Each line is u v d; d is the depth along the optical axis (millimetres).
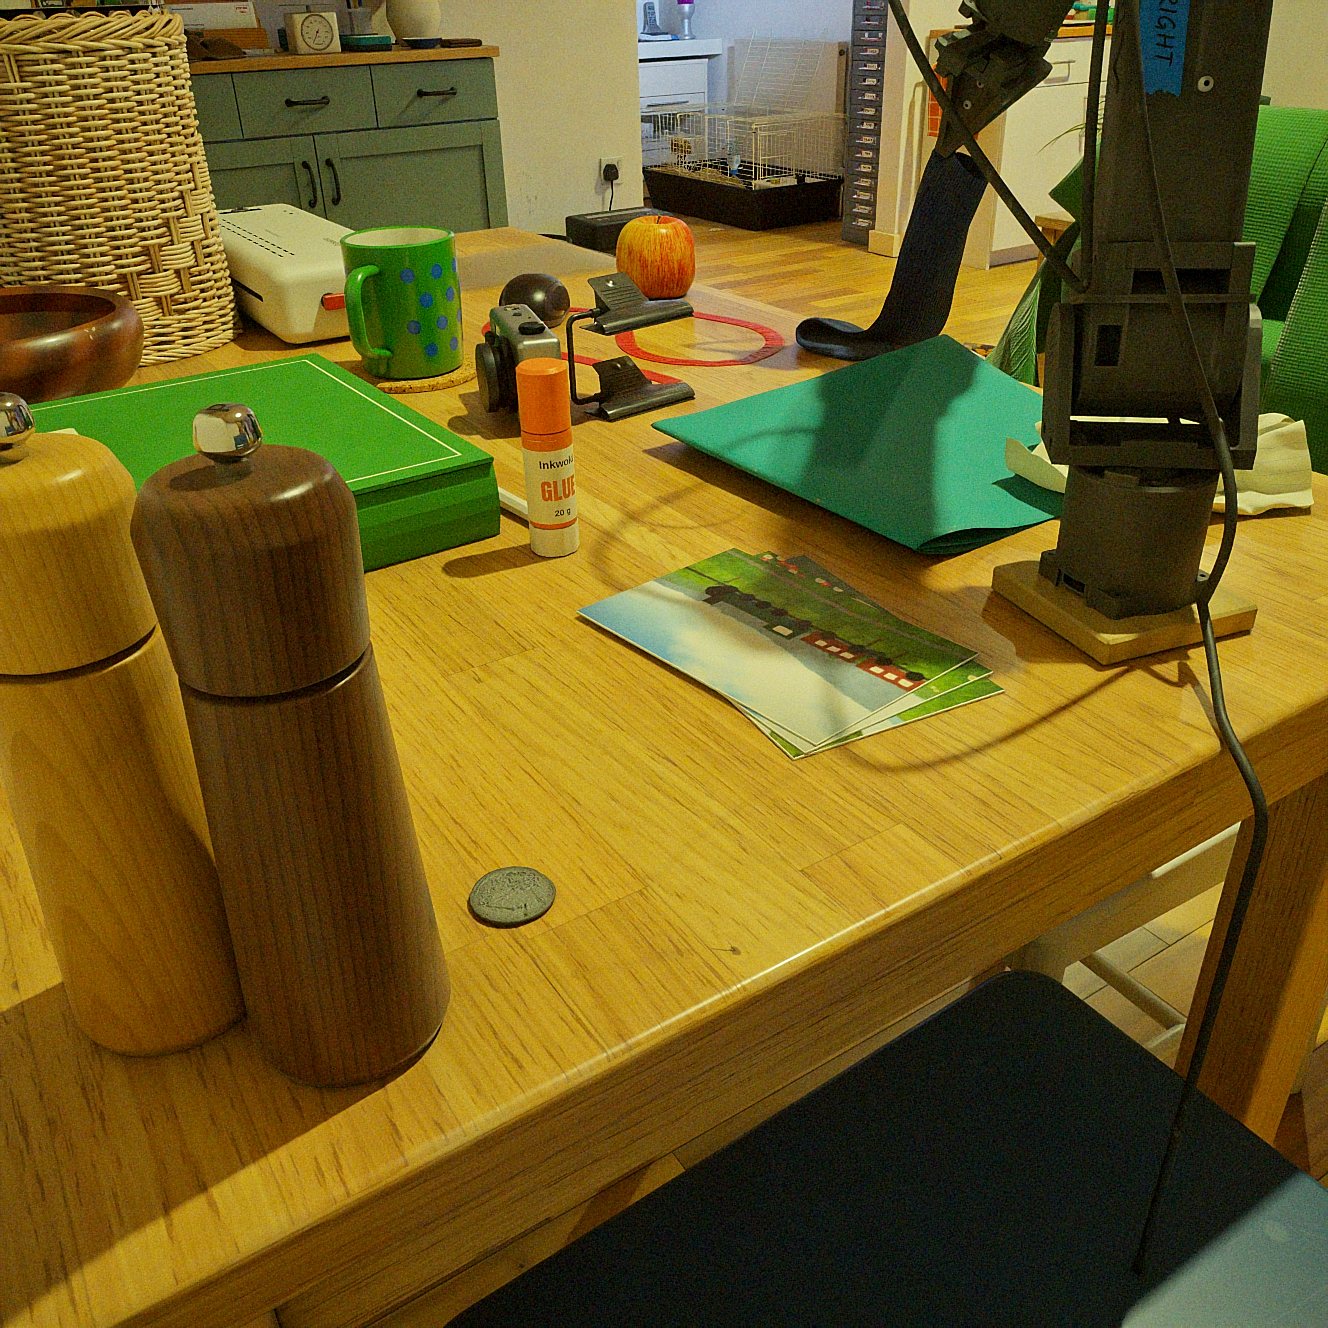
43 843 294
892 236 4778
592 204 4014
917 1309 551
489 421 803
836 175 5571
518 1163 318
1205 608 489
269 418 676
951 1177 611
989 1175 611
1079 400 494
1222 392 482
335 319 980
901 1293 558
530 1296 561
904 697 477
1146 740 451
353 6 3366
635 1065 329
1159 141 461
